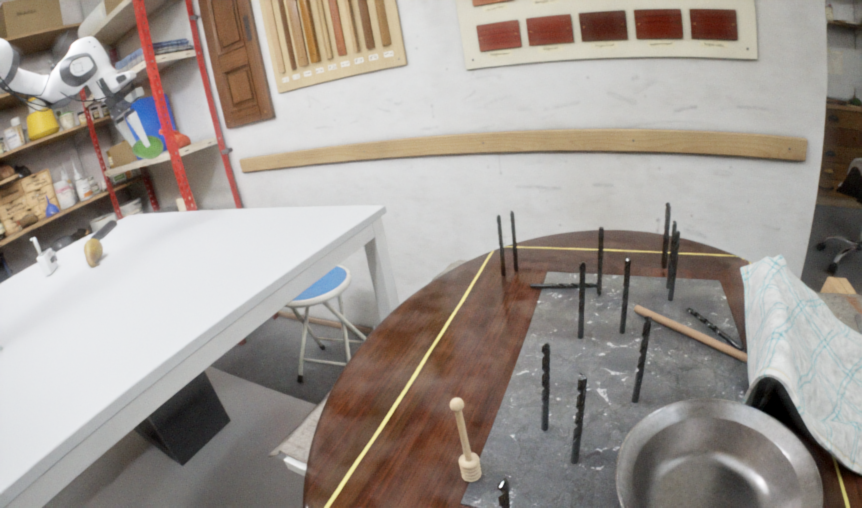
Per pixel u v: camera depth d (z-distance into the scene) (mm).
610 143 1213
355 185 1779
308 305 1592
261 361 2076
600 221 1363
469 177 1521
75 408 418
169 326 580
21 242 2111
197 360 552
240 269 737
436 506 387
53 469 357
